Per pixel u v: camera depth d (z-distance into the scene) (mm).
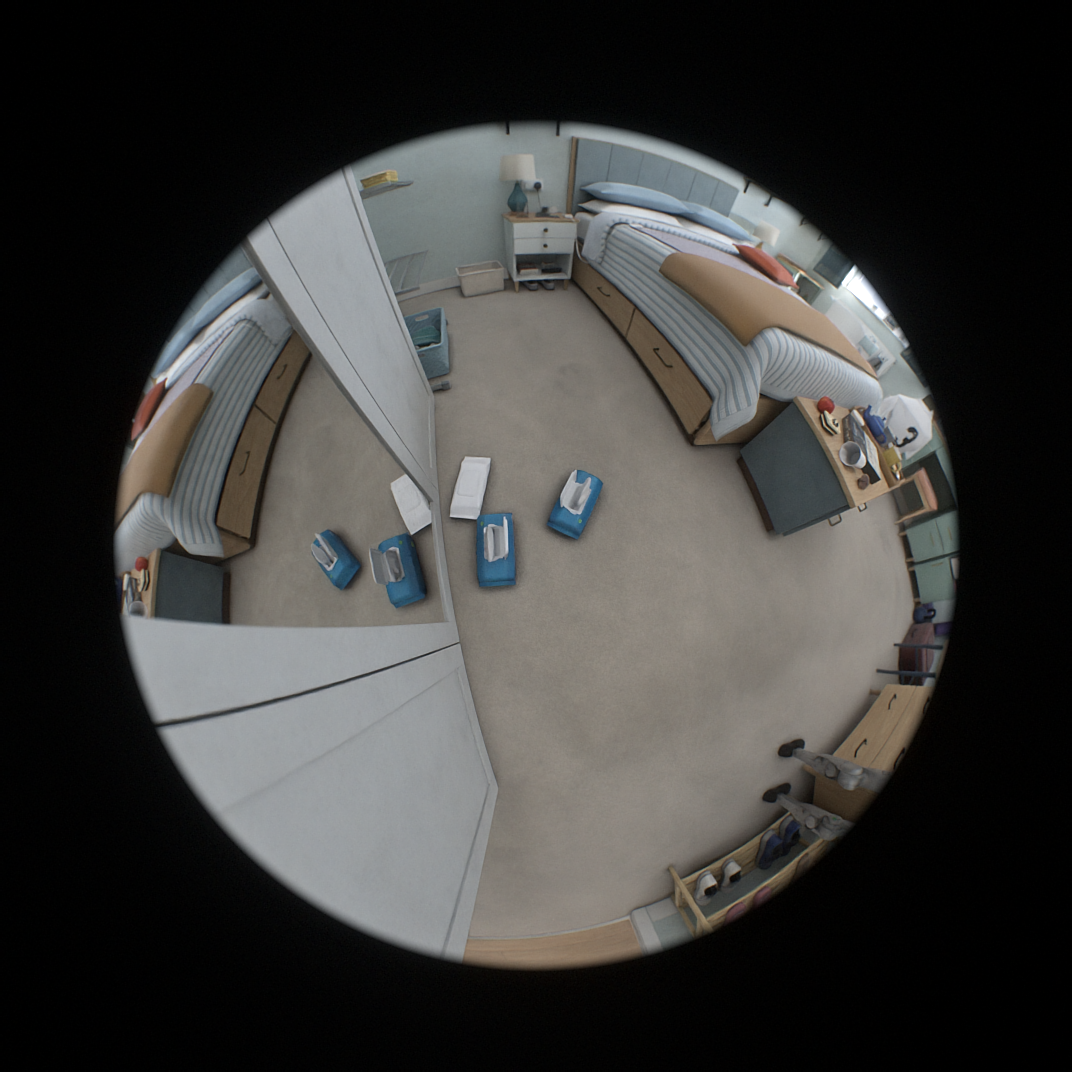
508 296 1342
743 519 902
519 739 688
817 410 546
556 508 820
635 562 847
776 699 695
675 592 820
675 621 794
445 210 807
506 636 779
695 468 959
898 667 643
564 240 988
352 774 173
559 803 619
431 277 1289
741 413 602
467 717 592
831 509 545
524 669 752
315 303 196
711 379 688
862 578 832
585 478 839
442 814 286
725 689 722
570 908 437
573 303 1319
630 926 365
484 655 761
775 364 468
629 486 924
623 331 1100
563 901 455
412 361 701
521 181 688
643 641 777
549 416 1007
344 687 217
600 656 764
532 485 917
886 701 461
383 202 607
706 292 501
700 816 571
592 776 650
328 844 93
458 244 1087
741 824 530
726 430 671
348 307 292
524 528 873
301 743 131
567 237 967
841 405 615
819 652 737
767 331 417
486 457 947
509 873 511
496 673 747
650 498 913
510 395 1039
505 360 1112
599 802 618
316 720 160
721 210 699
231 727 76
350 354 314
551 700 726
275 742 107
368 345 389
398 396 564
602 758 669
